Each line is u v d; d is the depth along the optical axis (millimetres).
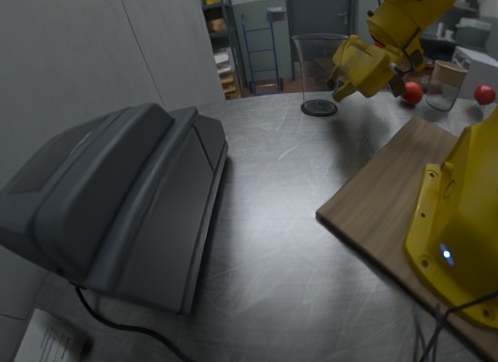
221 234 216
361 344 117
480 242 90
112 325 145
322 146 292
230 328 146
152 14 480
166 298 120
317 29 2305
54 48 213
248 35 2305
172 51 636
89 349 129
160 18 527
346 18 2102
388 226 174
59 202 68
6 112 157
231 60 2233
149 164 131
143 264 103
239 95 2693
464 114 309
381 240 166
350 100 391
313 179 250
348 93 294
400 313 125
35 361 100
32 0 145
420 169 215
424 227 155
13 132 172
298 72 2877
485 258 86
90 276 75
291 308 151
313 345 126
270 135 333
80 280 74
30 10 149
